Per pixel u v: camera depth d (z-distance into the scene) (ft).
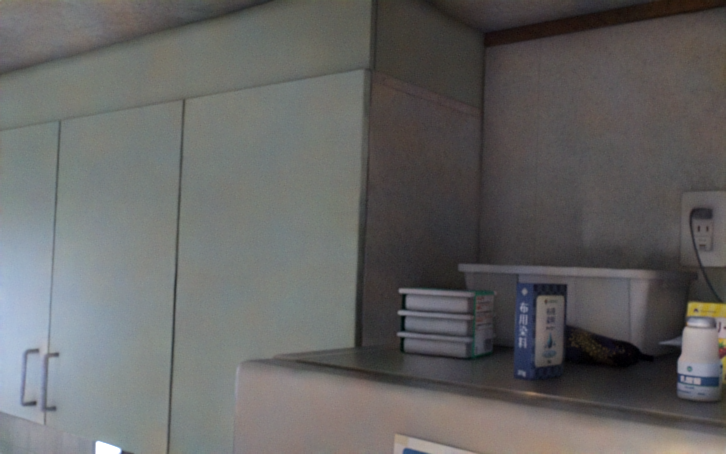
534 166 4.569
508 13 4.425
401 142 4.106
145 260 4.939
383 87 3.977
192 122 4.705
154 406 4.803
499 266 3.635
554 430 2.036
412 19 4.177
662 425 1.905
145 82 5.093
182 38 4.863
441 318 3.136
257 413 2.752
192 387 4.579
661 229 4.083
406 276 4.152
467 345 3.087
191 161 4.692
